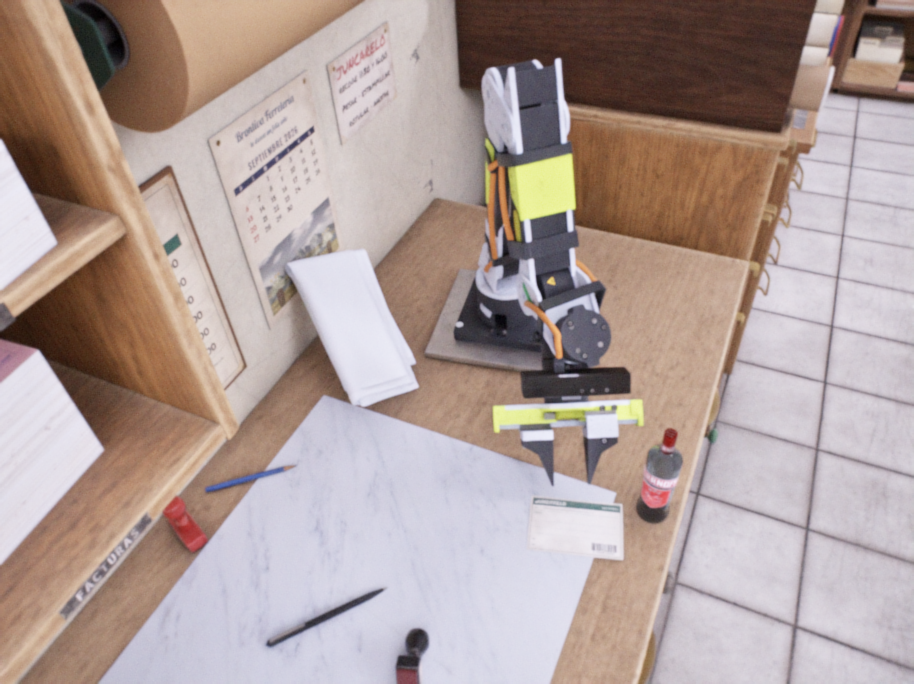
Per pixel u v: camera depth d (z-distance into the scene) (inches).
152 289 17.28
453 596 31.62
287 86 36.12
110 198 15.48
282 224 38.71
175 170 30.89
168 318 17.88
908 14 127.24
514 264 39.42
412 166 51.38
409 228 53.28
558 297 32.66
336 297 39.92
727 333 42.95
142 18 19.67
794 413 83.27
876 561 69.22
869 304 96.23
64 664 30.49
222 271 35.40
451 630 30.49
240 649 30.43
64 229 15.42
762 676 62.08
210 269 34.20
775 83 44.99
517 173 31.46
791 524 72.72
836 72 138.41
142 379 21.01
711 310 44.54
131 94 21.94
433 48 49.70
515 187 31.96
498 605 31.19
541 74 30.05
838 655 62.97
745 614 66.19
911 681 61.01
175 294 17.59
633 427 38.11
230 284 36.22
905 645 63.24
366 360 38.82
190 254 32.68
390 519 34.72
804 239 107.69
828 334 92.50
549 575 32.08
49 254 14.75
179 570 33.47
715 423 82.90
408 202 52.28
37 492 18.30
